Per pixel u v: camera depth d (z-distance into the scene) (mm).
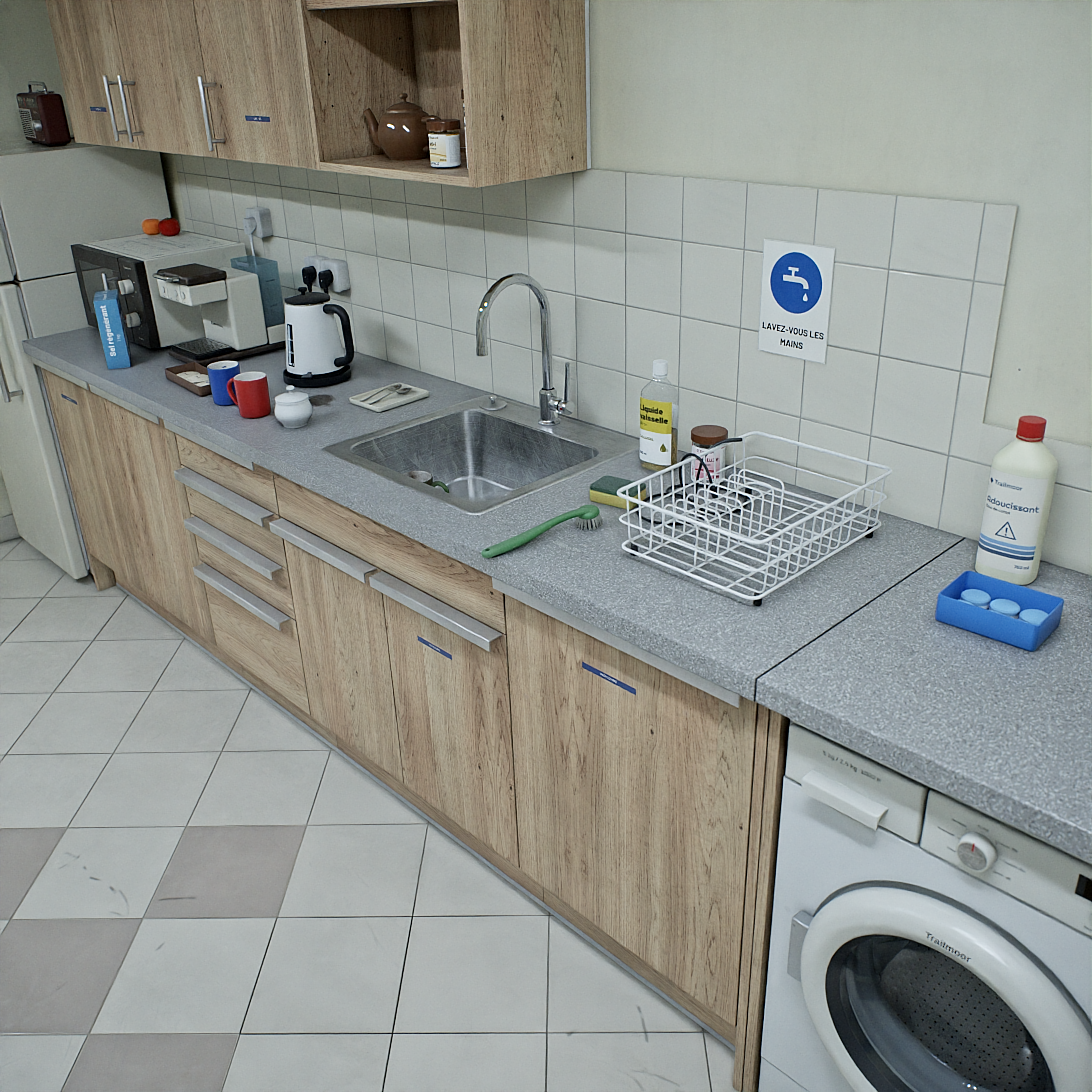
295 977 2189
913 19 1645
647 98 2058
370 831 2579
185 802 2703
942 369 1792
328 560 2329
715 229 2034
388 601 2263
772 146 1895
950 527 1878
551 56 2056
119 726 3014
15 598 3735
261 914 2349
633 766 1828
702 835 1753
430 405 2623
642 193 2134
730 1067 1964
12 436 3731
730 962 1811
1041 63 1535
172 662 3313
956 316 1744
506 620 1963
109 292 3025
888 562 1789
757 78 1872
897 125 1718
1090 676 1465
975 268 1695
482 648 2055
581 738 1913
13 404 3597
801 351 1980
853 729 1391
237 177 3256
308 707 2754
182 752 2896
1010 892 1348
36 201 3297
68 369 3119
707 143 1992
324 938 2280
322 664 2607
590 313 2350
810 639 1578
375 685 2436
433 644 2185
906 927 1438
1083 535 1709
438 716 2269
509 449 2526
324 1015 2101
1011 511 1658
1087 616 1608
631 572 1790
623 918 2006
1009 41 1556
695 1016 2053
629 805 1874
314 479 2241
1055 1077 1343
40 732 3002
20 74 3727
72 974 2217
